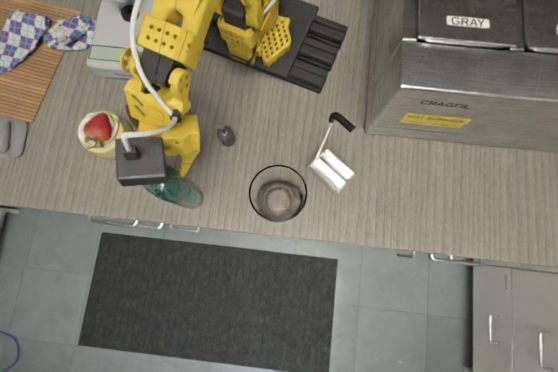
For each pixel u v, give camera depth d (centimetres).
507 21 36.5
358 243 49.0
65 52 55.6
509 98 35.8
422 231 49.2
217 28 52.0
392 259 136.9
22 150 52.4
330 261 136.5
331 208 50.1
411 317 132.5
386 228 49.4
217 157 51.8
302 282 135.0
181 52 27.5
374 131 50.0
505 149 51.5
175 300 134.2
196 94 53.9
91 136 46.1
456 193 50.3
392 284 135.0
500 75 36.1
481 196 50.1
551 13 36.6
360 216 49.8
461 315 132.4
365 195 50.4
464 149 51.6
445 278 135.2
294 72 51.1
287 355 129.8
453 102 38.0
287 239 138.9
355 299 134.0
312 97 53.5
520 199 50.0
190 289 135.0
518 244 48.7
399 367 129.0
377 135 52.2
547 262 48.2
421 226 49.4
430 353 129.8
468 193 50.3
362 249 137.8
